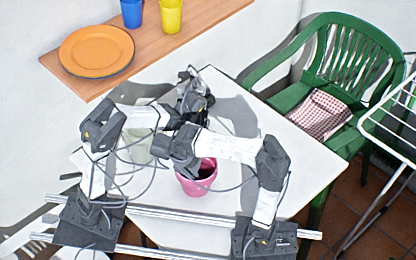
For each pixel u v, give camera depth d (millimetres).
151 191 1955
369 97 2733
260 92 2947
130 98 2183
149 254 1779
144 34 1810
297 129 2150
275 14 2605
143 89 2210
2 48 1621
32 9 1618
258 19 2524
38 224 1969
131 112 1602
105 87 1655
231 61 2563
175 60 2252
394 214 2767
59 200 1901
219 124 2159
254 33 2568
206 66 2438
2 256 1886
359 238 2677
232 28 2415
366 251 2633
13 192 2008
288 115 2606
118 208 1876
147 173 2004
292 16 2730
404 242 2668
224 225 1864
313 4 2679
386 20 2422
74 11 1734
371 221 2717
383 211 2755
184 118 1766
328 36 2718
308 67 2936
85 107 2025
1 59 1640
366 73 2501
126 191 1953
